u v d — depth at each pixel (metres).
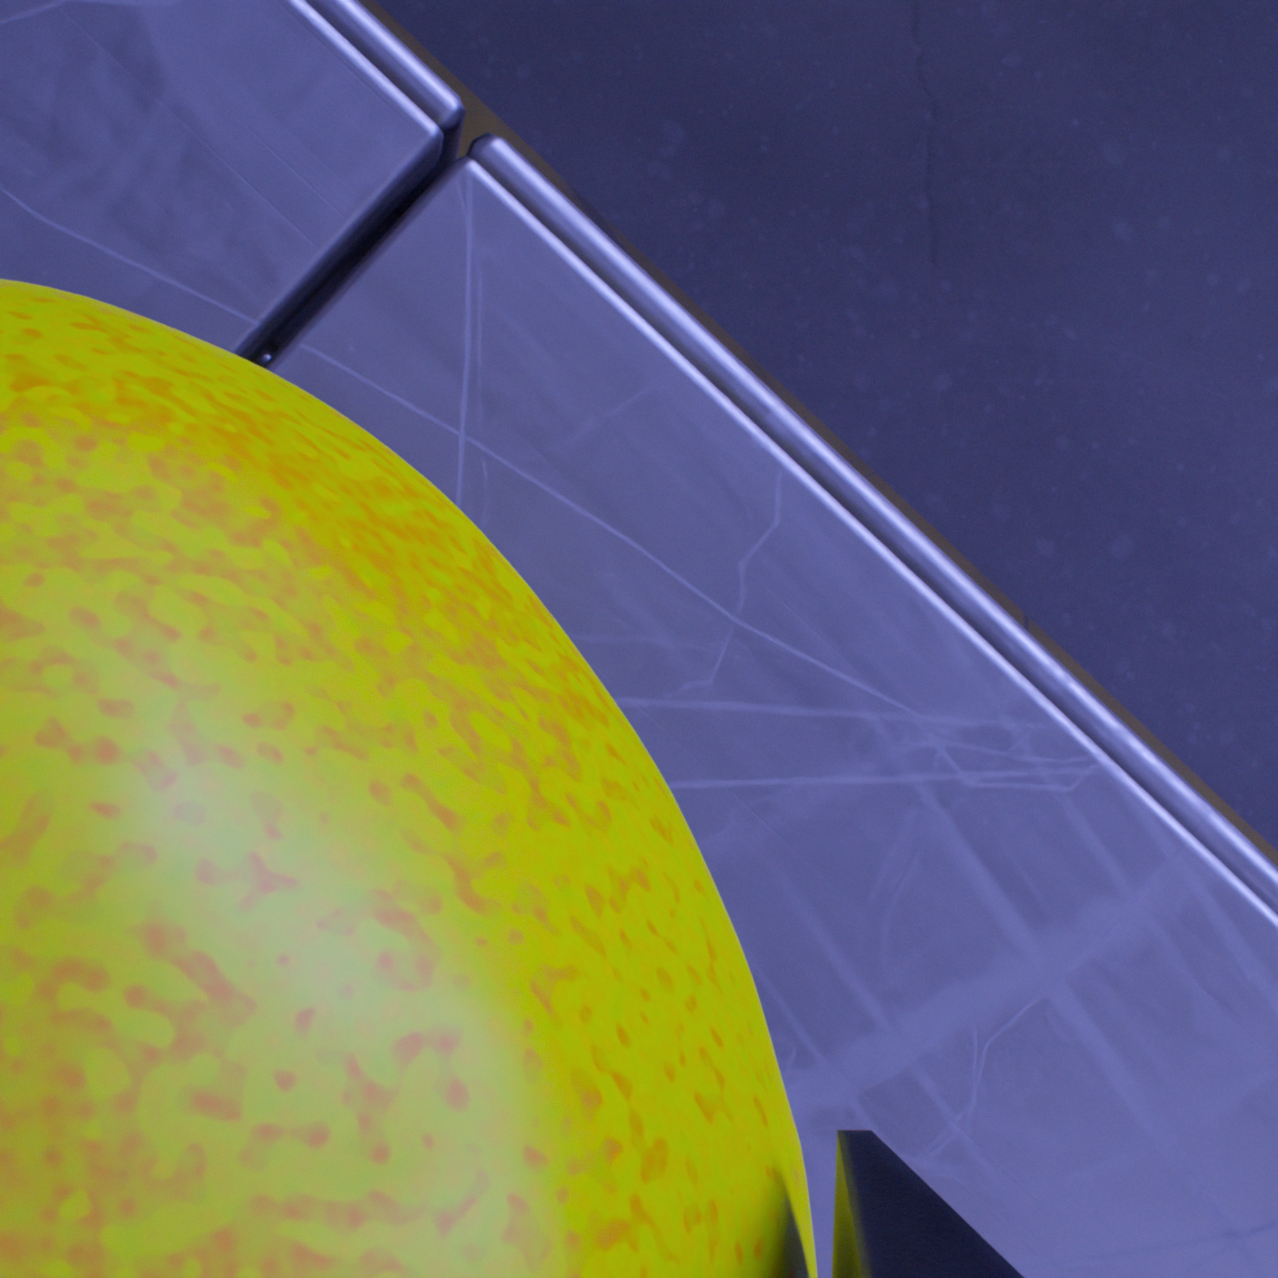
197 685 0.110
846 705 0.242
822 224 1.304
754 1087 0.124
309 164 0.237
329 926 0.107
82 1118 0.101
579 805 0.122
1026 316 1.314
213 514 0.117
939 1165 0.244
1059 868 0.244
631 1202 0.111
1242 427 1.325
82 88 0.235
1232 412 1.324
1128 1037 0.245
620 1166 0.111
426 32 1.285
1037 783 0.244
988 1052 0.244
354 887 0.108
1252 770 1.329
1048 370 1.315
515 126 1.289
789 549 0.242
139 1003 0.103
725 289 1.300
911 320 1.309
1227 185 1.321
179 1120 0.101
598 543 0.240
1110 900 0.245
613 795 0.125
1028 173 1.312
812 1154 0.243
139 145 0.236
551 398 0.239
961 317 1.311
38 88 0.235
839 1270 0.121
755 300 1.301
